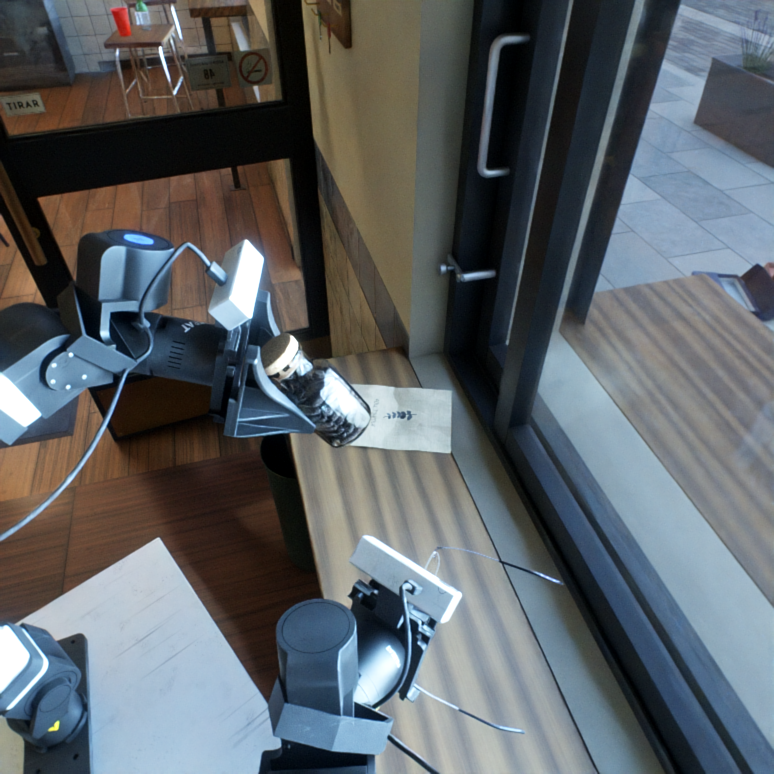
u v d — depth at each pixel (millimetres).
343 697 414
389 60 844
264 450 1598
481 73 726
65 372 453
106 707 712
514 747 620
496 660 684
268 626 1727
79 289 483
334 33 1099
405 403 983
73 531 1960
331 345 2235
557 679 669
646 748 619
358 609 513
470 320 1003
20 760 672
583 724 636
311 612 430
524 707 648
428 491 856
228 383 554
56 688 607
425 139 796
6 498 2056
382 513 830
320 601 440
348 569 768
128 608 801
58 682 612
